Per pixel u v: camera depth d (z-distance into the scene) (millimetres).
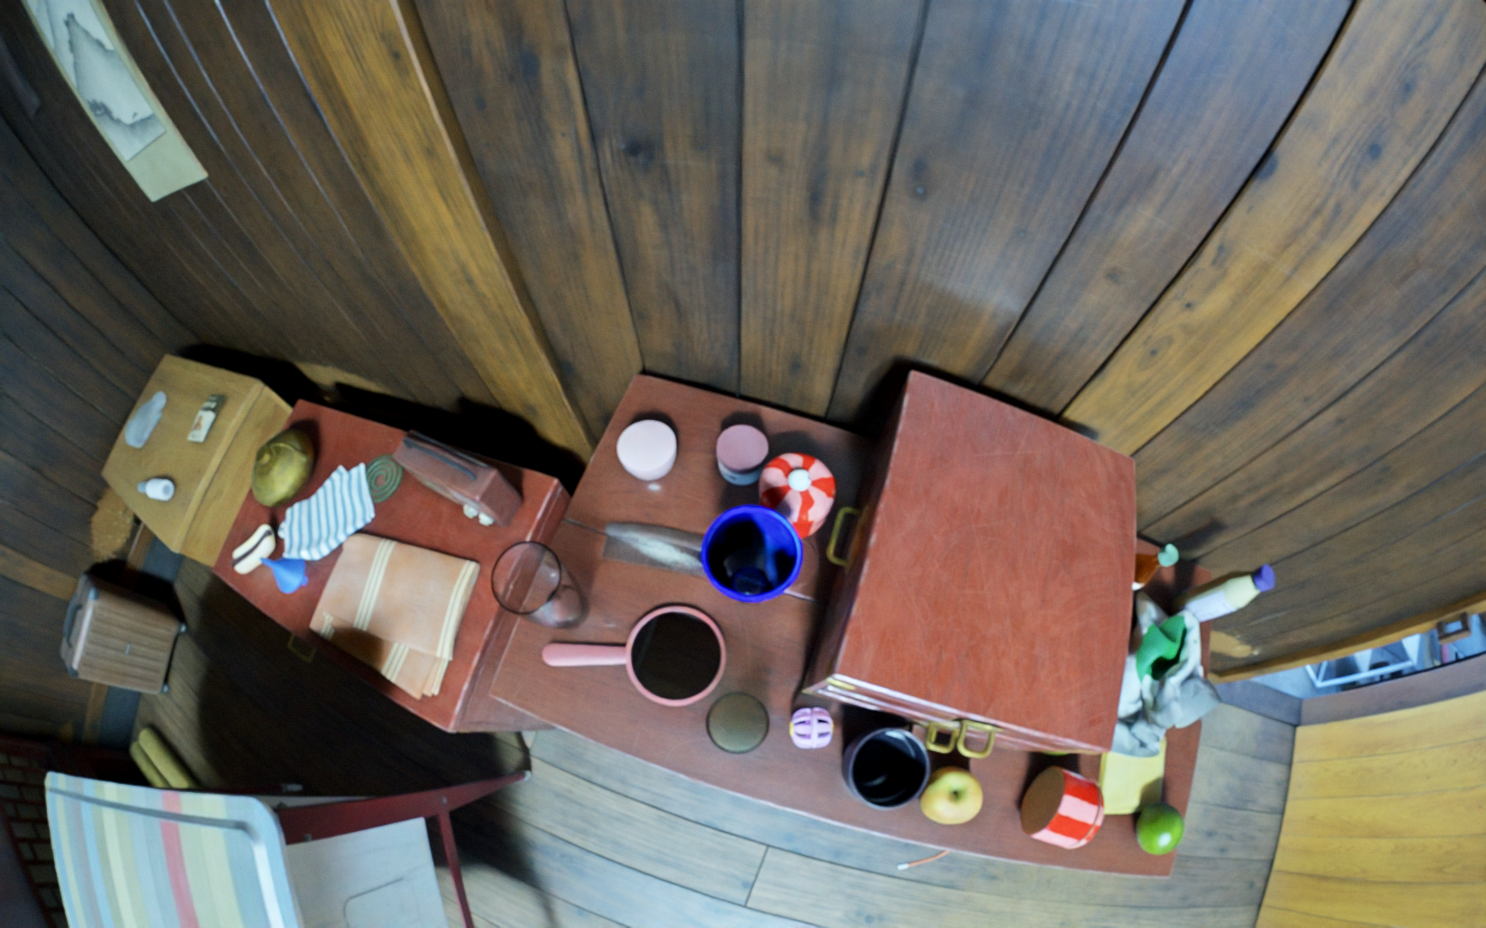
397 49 285
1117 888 1100
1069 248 356
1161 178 250
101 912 270
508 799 1245
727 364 712
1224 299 305
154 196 489
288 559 854
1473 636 1154
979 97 268
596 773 1275
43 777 578
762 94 328
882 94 297
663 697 589
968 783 498
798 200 426
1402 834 490
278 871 373
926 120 305
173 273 820
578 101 366
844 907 1147
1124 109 218
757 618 627
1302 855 897
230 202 538
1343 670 1254
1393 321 180
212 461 919
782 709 590
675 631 615
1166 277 325
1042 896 1119
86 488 922
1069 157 279
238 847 367
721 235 496
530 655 612
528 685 599
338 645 818
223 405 976
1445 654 733
